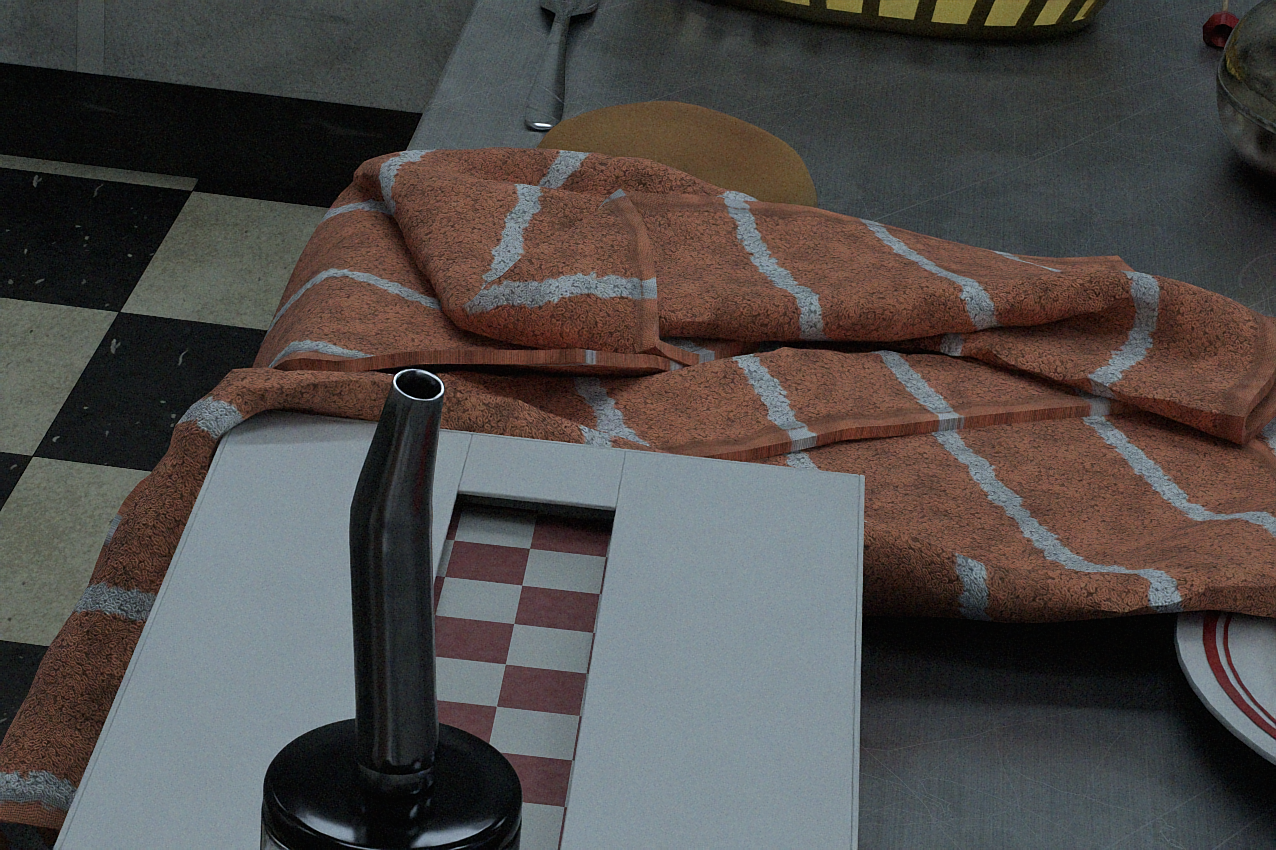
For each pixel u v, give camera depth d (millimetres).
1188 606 872
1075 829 813
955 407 993
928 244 1086
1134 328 1026
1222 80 1210
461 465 838
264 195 3393
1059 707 864
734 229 1058
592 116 1134
